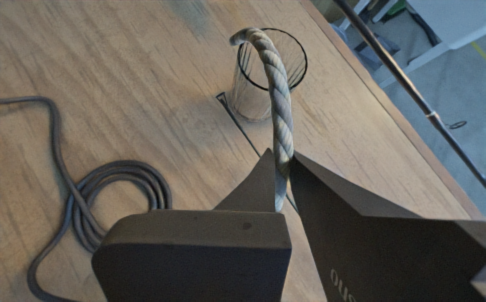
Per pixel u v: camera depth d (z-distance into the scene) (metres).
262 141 0.272
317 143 0.280
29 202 0.226
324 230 0.071
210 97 0.277
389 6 1.358
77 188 0.226
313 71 0.304
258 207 0.055
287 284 0.238
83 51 0.271
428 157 0.295
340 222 0.062
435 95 1.427
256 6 0.318
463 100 1.445
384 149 0.290
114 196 0.237
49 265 0.216
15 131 0.240
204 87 0.279
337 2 0.217
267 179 0.071
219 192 0.252
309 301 0.237
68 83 0.260
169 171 0.250
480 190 1.306
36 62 0.261
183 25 0.296
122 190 0.240
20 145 0.238
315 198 0.076
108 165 0.238
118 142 0.251
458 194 0.288
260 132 0.274
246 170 0.261
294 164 0.096
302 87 0.296
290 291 0.237
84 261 0.220
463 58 1.530
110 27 0.283
